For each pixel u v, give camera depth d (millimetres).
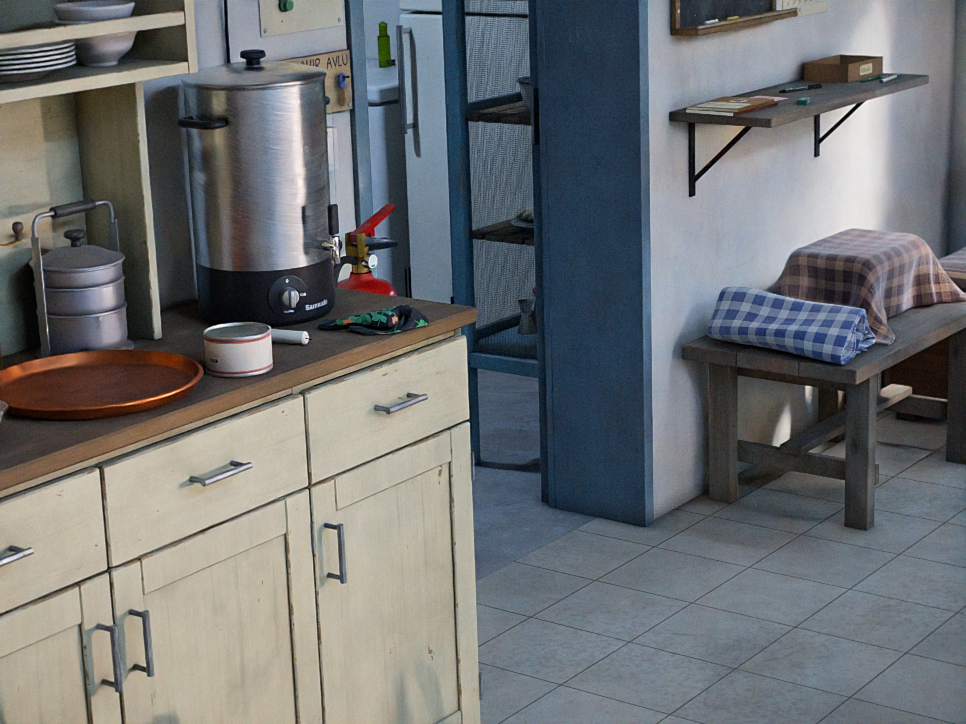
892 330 4805
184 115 3348
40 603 2617
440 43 6149
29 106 3062
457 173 5046
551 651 4047
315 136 3174
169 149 3330
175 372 2957
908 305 4988
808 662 3953
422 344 3239
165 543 2792
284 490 2983
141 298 3148
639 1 4416
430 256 6371
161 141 3313
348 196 3719
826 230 5330
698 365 4867
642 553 4573
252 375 2925
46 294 3029
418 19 6179
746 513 4812
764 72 4942
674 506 4863
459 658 3411
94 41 2898
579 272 4684
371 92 6296
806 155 5181
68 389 2885
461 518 3360
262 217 3153
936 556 4492
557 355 4780
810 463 4762
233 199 3148
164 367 2986
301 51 3562
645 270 4586
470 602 3414
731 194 4888
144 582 2768
